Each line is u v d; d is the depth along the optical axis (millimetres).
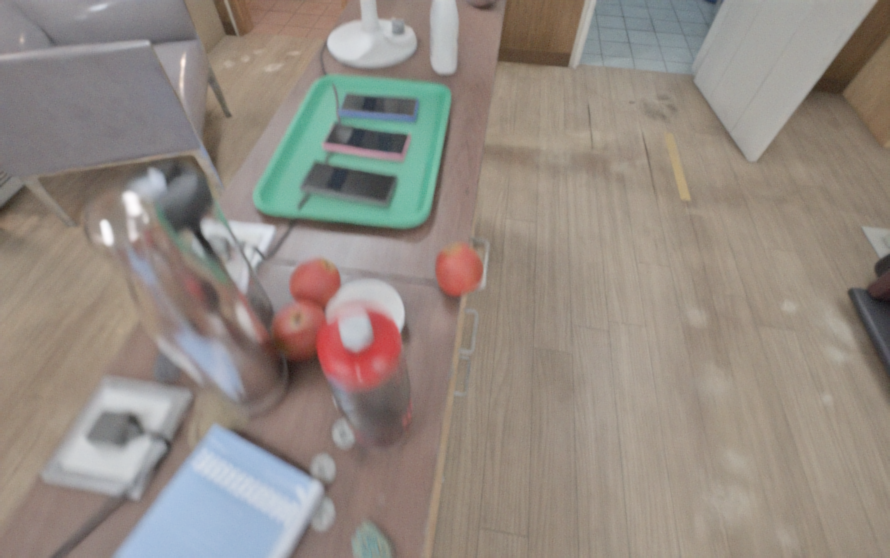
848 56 2460
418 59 1001
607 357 1551
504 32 2651
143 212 291
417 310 595
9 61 1358
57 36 1766
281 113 866
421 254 654
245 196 723
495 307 1671
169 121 1633
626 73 2726
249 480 446
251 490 440
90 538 430
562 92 2584
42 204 1963
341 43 995
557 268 1789
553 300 1694
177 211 388
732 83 2318
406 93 907
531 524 1235
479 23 1116
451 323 583
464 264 566
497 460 1337
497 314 1652
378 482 465
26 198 1984
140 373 534
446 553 1191
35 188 1706
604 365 1533
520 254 1831
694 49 2927
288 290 611
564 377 1503
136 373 534
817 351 1579
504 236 1890
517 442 1370
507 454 1348
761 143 2118
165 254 312
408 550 428
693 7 3326
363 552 420
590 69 2749
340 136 793
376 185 722
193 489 441
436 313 592
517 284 1738
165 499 435
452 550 1195
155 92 1541
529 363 1533
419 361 549
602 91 2598
